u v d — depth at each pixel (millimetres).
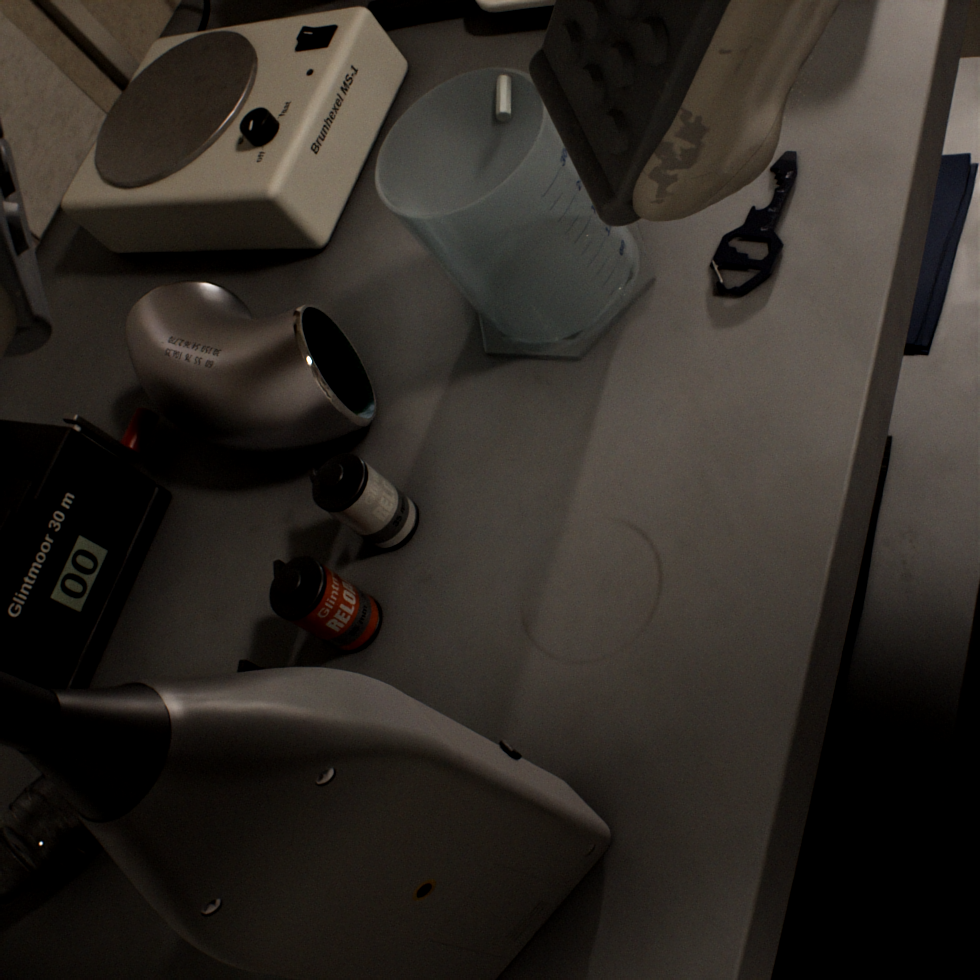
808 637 396
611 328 497
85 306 663
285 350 482
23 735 215
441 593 465
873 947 850
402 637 462
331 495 455
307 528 510
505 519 470
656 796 390
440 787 299
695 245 501
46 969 451
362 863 292
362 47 607
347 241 595
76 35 726
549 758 412
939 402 1047
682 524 437
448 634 454
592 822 374
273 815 260
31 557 485
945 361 1065
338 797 272
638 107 75
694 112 74
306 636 481
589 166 82
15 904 473
